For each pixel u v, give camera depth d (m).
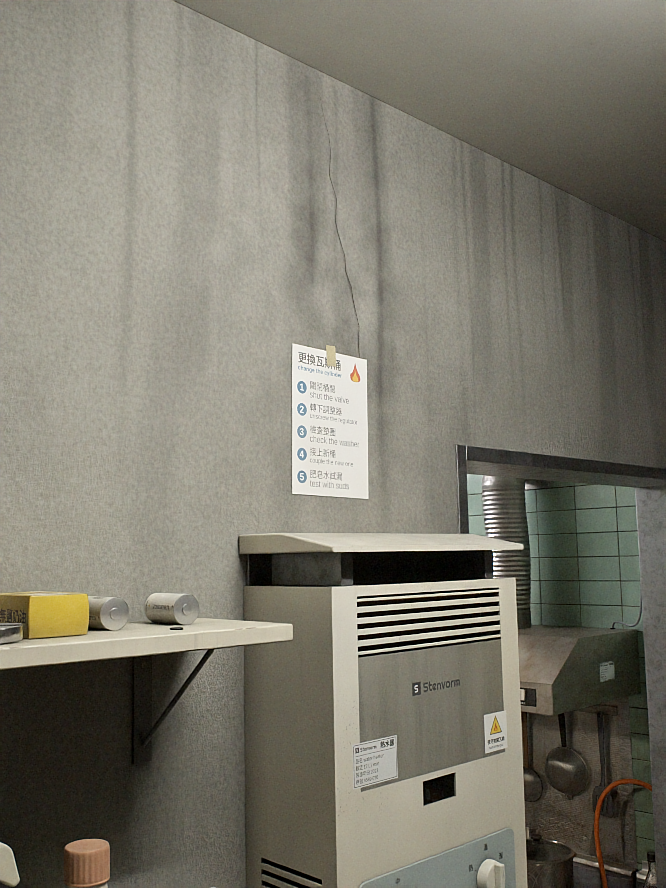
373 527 1.306
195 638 0.849
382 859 1.021
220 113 1.187
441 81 1.365
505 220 1.631
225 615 1.107
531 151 1.610
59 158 1.014
